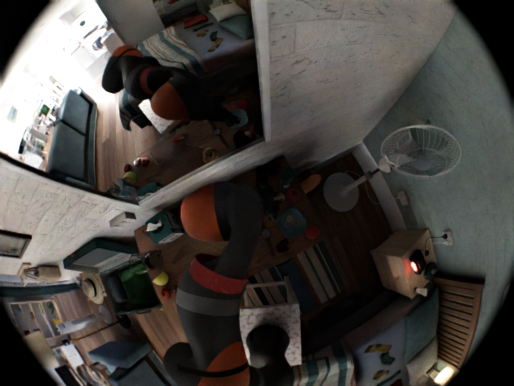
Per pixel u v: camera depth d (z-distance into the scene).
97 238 0.675
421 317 0.656
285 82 0.409
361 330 0.922
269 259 0.759
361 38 0.302
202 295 0.275
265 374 0.411
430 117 0.627
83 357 1.189
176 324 1.427
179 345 0.284
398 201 1.239
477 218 0.420
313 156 1.182
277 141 0.723
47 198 0.274
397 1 0.152
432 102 0.561
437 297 0.680
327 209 1.575
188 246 0.801
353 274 1.410
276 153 0.840
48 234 0.389
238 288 0.310
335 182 1.590
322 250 1.491
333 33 0.278
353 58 0.379
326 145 1.085
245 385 0.200
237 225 0.318
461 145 0.466
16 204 0.171
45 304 1.250
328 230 1.532
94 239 0.663
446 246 0.728
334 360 0.754
